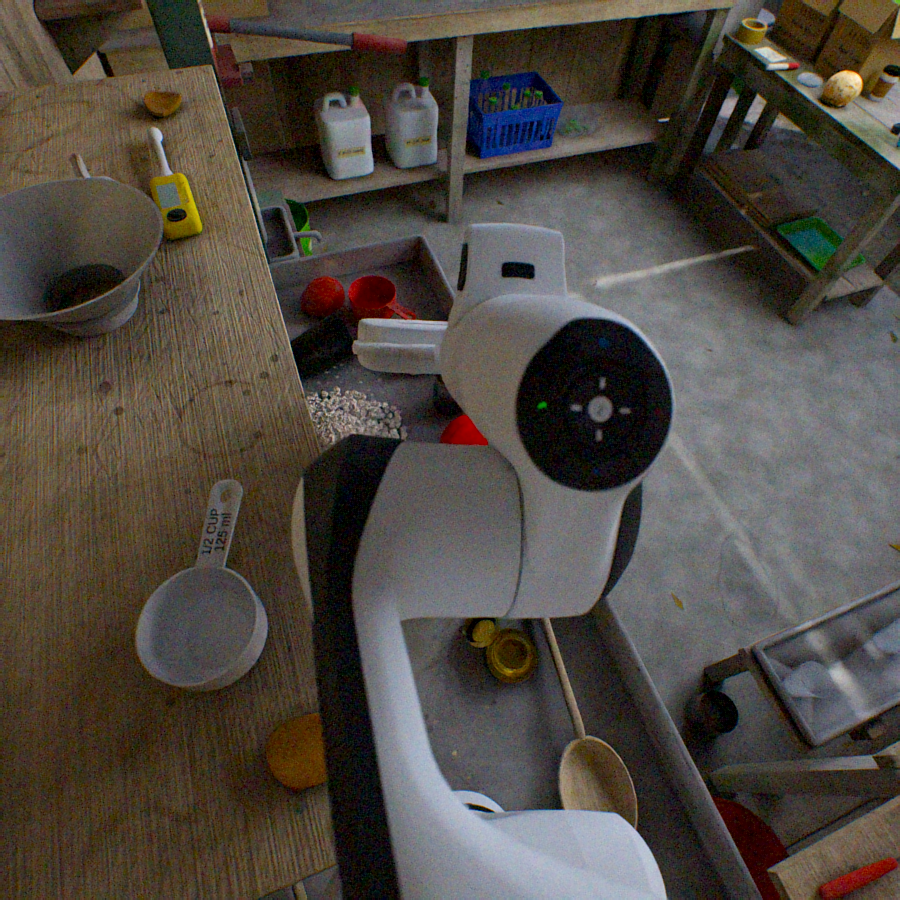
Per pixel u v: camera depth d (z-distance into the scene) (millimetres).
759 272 2574
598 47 2714
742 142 3162
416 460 285
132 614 405
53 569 419
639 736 774
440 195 2746
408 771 188
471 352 283
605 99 2967
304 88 2398
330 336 1024
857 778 983
